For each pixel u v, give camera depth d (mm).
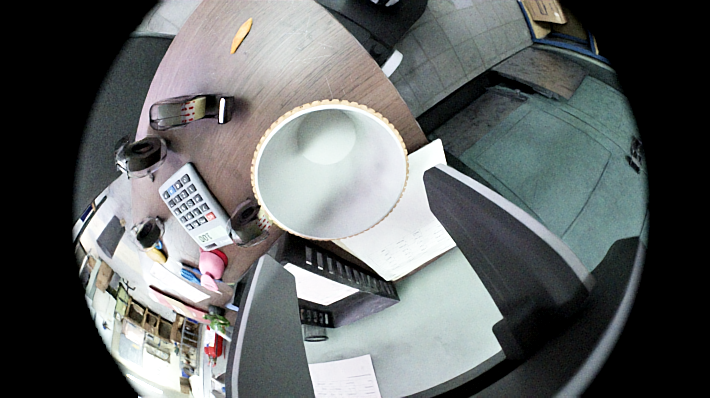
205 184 182
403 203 277
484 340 254
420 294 426
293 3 84
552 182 357
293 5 85
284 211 127
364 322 476
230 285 342
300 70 138
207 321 502
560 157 349
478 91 785
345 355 437
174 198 163
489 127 653
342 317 498
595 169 211
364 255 343
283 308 56
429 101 851
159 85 76
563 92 321
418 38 600
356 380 359
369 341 427
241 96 137
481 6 397
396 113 190
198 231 208
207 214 194
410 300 433
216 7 51
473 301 326
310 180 179
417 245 364
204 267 234
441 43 619
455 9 453
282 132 107
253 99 144
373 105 180
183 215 184
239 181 199
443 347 304
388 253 357
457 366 253
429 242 367
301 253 255
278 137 105
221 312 419
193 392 1126
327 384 390
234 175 192
